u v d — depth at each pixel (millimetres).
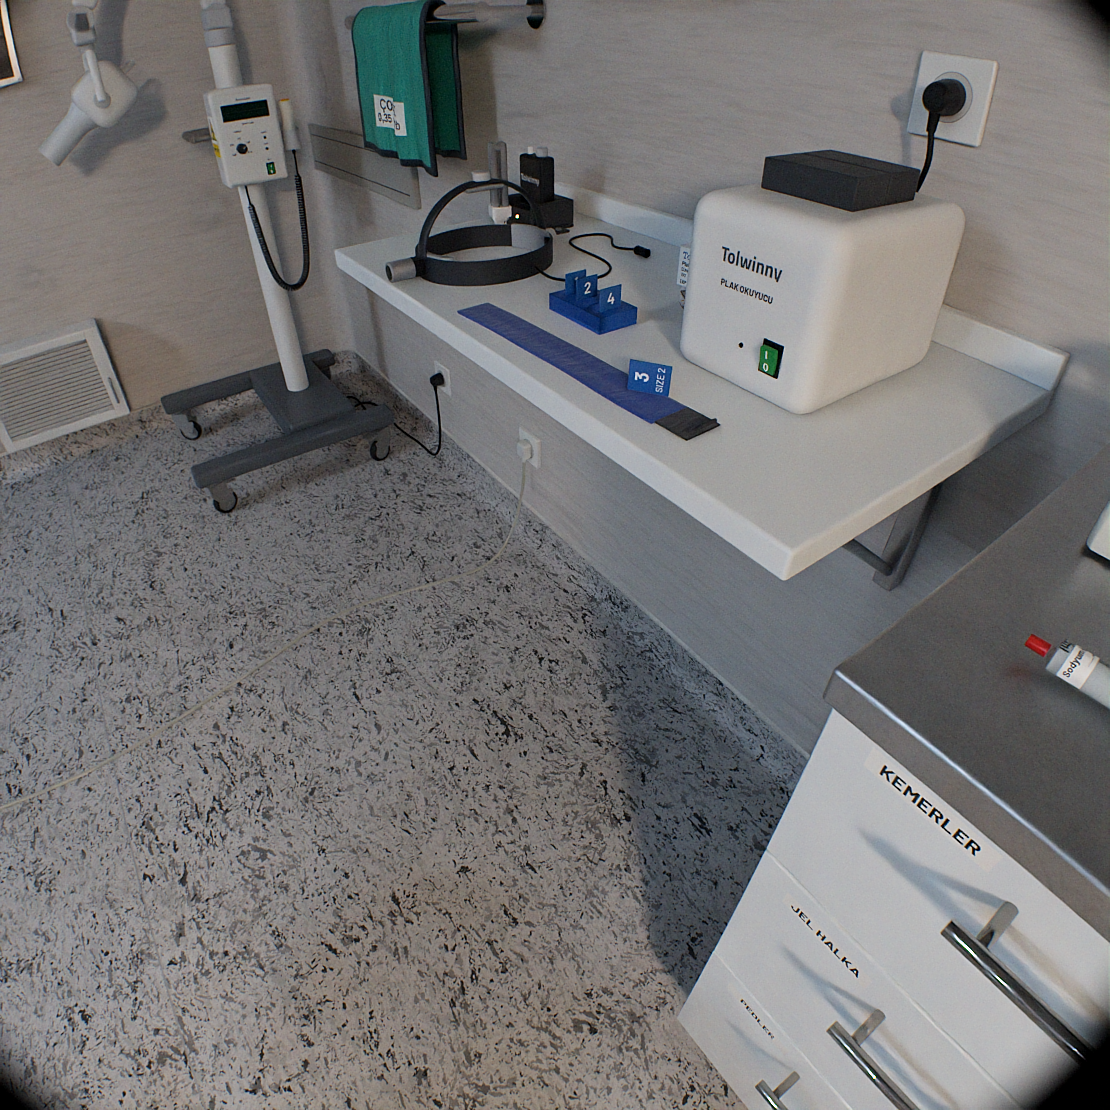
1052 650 368
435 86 1271
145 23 1744
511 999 998
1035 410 635
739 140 860
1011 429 615
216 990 1001
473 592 1712
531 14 1065
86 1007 962
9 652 1572
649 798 1264
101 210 1951
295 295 2458
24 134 1718
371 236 2080
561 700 1446
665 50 897
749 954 621
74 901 1103
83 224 1941
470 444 2023
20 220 1831
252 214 1771
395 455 2228
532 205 946
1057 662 361
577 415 623
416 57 1172
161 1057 915
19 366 1959
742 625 1243
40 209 1849
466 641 1584
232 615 1667
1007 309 661
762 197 562
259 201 1809
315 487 2094
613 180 1092
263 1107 871
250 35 1922
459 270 874
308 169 2243
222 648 1582
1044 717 333
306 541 1888
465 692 1469
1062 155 555
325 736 1387
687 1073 906
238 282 2316
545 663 1526
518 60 1169
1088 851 274
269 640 1599
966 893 359
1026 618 389
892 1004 453
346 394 2577
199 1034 946
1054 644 371
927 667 364
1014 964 341
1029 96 557
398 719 1418
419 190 1686
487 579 1748
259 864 1172
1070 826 284
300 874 1159
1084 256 576
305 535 1909
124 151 1901
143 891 1125
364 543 1875
